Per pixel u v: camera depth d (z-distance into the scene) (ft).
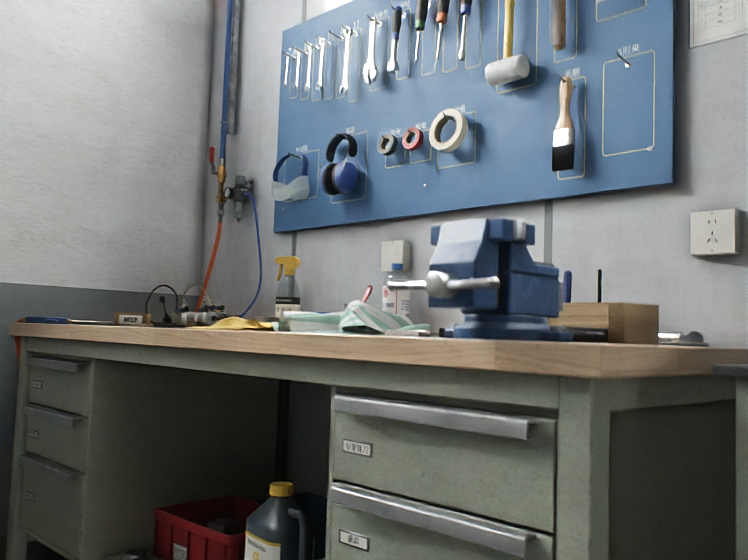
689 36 5.122
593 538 2.850
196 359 5.001
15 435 7.328
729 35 4.924
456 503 3.376
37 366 7.191
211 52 9.769
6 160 7.922
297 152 8.081
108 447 6.366
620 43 5.381
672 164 5.035
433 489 3.480
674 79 5.087
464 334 3.255
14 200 7.968
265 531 5.103
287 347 4.133
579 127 5.573
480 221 3.117
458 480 3.378
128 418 6.501
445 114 6.379
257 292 8.253
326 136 7.740
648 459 3.527
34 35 8.165
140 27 9.063
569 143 5.460
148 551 6.504
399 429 3.667
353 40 7.544
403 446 3.639
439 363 3.324
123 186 8.849
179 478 6.835
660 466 3.615
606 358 2.779
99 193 8.637
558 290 3.457
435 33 6.723
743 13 4.869
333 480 4.007
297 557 5.096
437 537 3.441
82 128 8.516
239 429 7.314
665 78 5.114
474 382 3.295
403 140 6.722
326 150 7.465
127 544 6.462
